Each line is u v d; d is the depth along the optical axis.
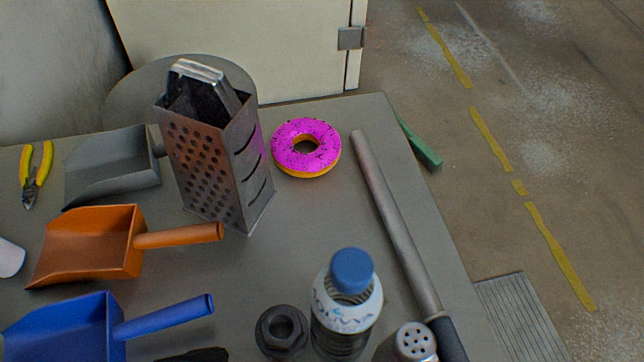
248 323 0.495
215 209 0.549
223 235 0.519
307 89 1.886
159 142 0.656
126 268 0.485
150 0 1.409
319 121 0.643
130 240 0.502
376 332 0.492
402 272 0.537
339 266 0.315
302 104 0.712
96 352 0.469
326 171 0.613
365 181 0.620
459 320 0.501
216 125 0.528
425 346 0.390
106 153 0.622
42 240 0.552
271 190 0.589
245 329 0.491
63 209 0.568
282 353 0.455
